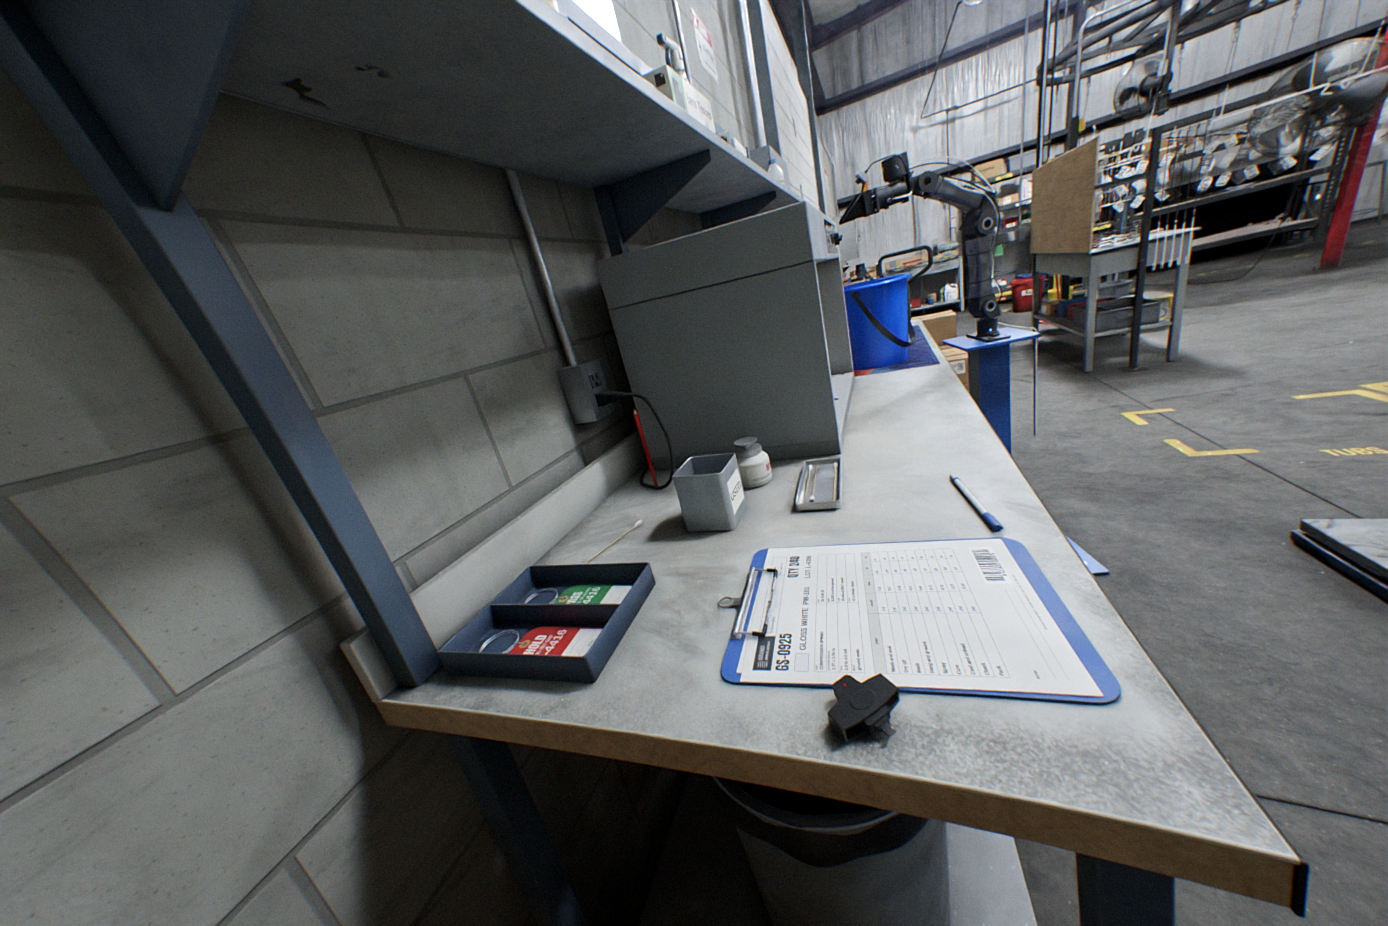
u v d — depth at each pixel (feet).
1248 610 4.804
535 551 2.518
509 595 2.109
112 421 1.346
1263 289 16.089
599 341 3.491
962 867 2.829
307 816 1.653
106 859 1.303
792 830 1.898
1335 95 14.675
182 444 1.452
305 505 1.556
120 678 1.325
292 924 1.615
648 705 1.452
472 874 2.184
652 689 1.507
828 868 2.009
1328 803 3.381
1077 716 1.160
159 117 1.192
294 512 1.672
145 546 1.374
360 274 1.957
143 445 1.388
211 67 1.097
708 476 2.285
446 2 1.341
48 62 1.200
